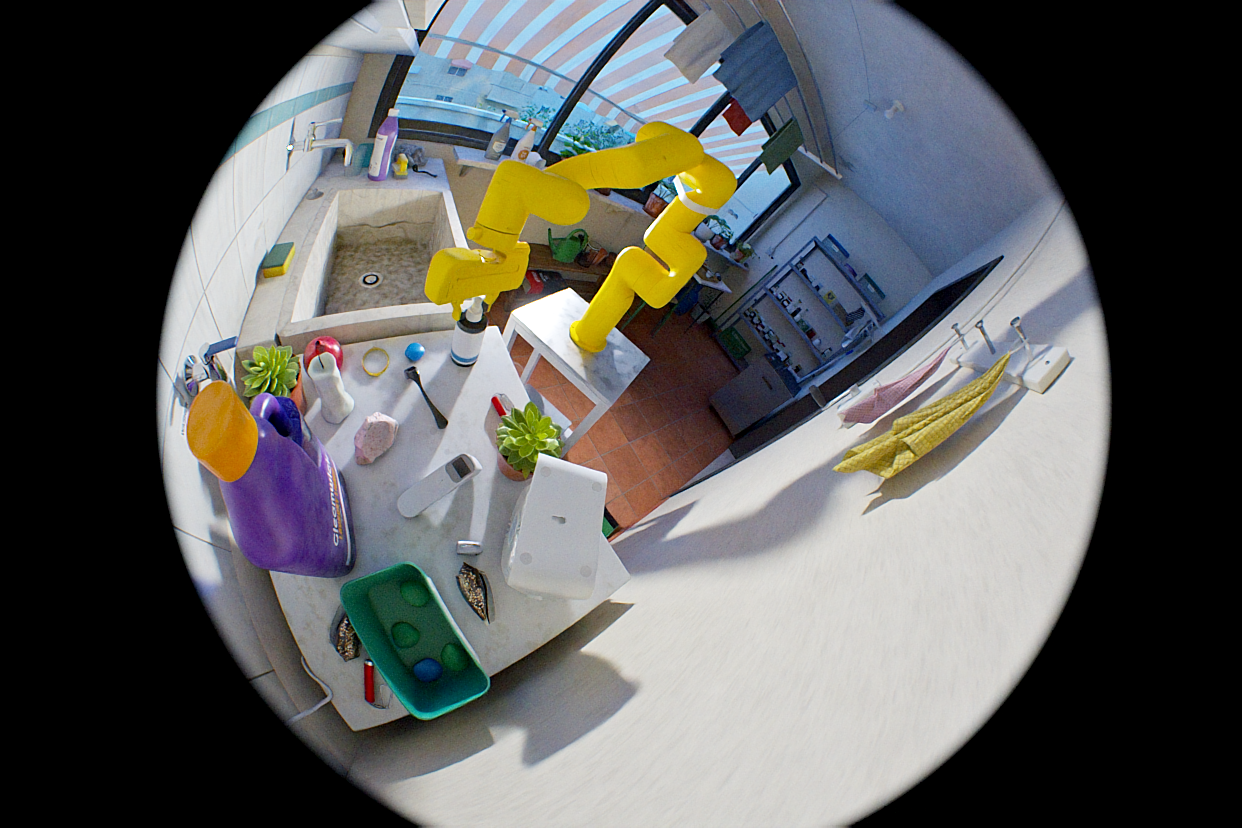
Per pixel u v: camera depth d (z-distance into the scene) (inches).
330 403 9.91
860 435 19.17
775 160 45.94
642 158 13.76
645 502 63.44
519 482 17.21
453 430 16.25
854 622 5.15
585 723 6.04
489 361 20.81
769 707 4.06
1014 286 7.97
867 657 3.61
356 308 21.77
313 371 8.26
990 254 18.81
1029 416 3.43
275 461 3.63
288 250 9.28
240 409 2.23
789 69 19.07
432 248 31.62
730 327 140.57
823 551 10.04
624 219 77.92
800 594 8.41
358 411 12.42
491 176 44.26
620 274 25.93
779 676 5.06
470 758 3.67
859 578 6.77
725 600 11.52
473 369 19.54
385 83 12.81
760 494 24.92
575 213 14.05
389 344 15.85
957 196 26.75
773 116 54.90
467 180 41.71
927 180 34.05
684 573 17.93
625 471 65.33
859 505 11.05
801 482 20.28
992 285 13.00
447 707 5.17
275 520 3.08
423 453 14.22
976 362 8.96
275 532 2.96
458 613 10.47
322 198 13.90
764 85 22.52
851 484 13.63
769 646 6.68
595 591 15.68
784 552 12.44
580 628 16.36
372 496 10.90
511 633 11.38
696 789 2.08
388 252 27.95
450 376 18.03
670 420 85.57
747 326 142.48
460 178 40.28
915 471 9.14
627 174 14.99
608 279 27.16
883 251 86.10
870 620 4.73
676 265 23.78
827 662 4.44
